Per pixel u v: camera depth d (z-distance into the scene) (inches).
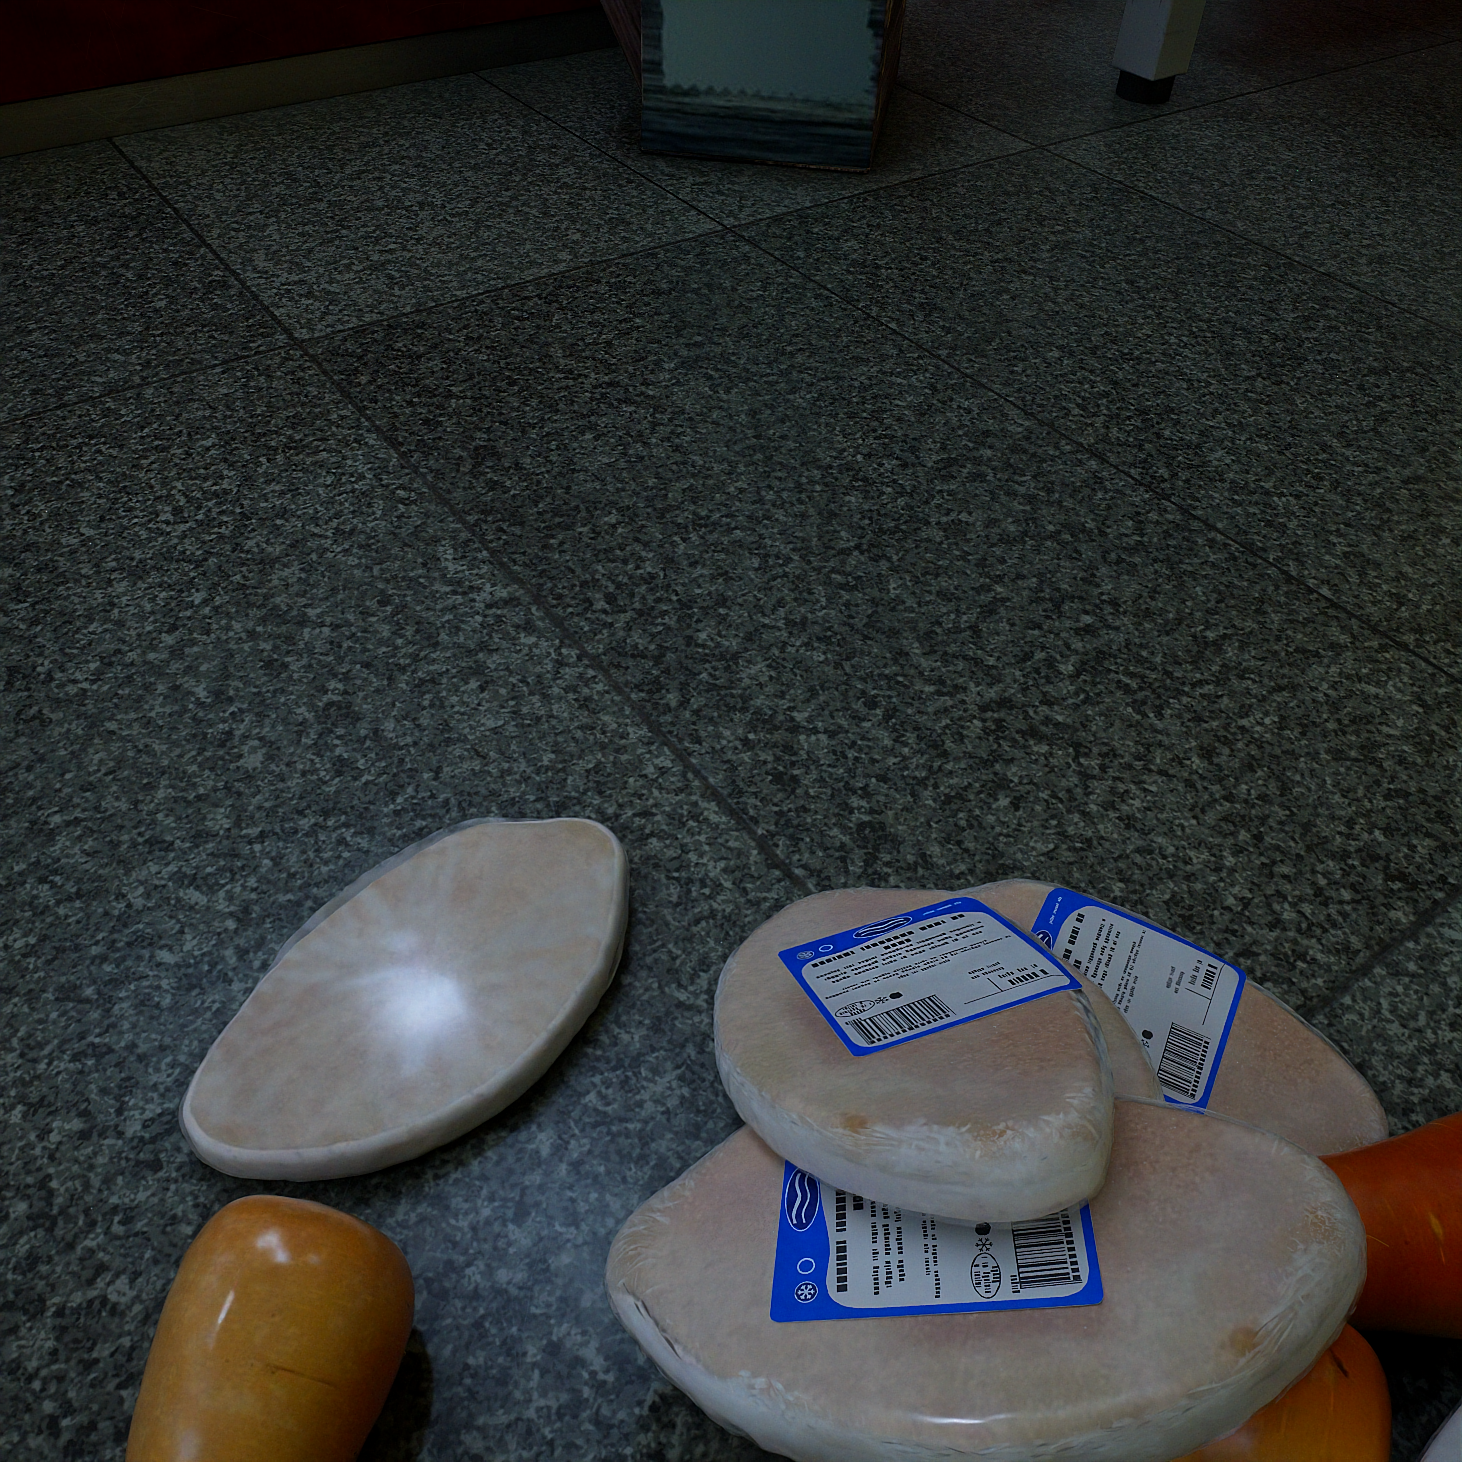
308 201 32.35
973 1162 9.33
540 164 34.69
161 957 15.53
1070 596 21.44
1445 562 22.57
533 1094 14.38
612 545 22.03
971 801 17.92
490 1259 13.01
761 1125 10.81
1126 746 18.85
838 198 33.68
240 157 34.37
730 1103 14.39
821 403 25.82
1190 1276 8.99
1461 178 36.61
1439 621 21.32
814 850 17.16
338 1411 10.35
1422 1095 14.76
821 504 23.17
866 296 29.46
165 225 31.02
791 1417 8.88
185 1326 10.39
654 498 23.12
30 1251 12.88
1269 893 16.89
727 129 34.54
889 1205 10.22
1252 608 21.39
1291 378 27.34
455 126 36.61
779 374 26.63
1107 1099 10.15
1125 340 28.33
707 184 34.06
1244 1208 9.37
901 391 26.29
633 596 21.02
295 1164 13.01
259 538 21.83
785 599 21.11
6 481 22.82
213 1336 10.23
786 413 25.48
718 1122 14.21
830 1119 10.12
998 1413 8.46
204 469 23.31
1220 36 46.25
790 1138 10.40
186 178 33.20
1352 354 28.27
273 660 19.56
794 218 32.60
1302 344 28.53
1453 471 24.83
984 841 17.39
